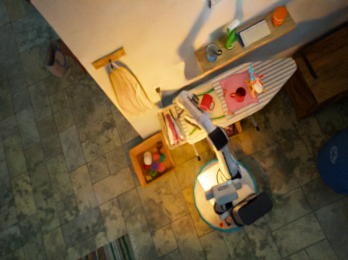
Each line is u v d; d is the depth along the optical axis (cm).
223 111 214.2
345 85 240.1
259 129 295.3
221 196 117.1
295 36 239.8
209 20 164.5
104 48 145.2
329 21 244.6
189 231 280.8
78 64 321.4
